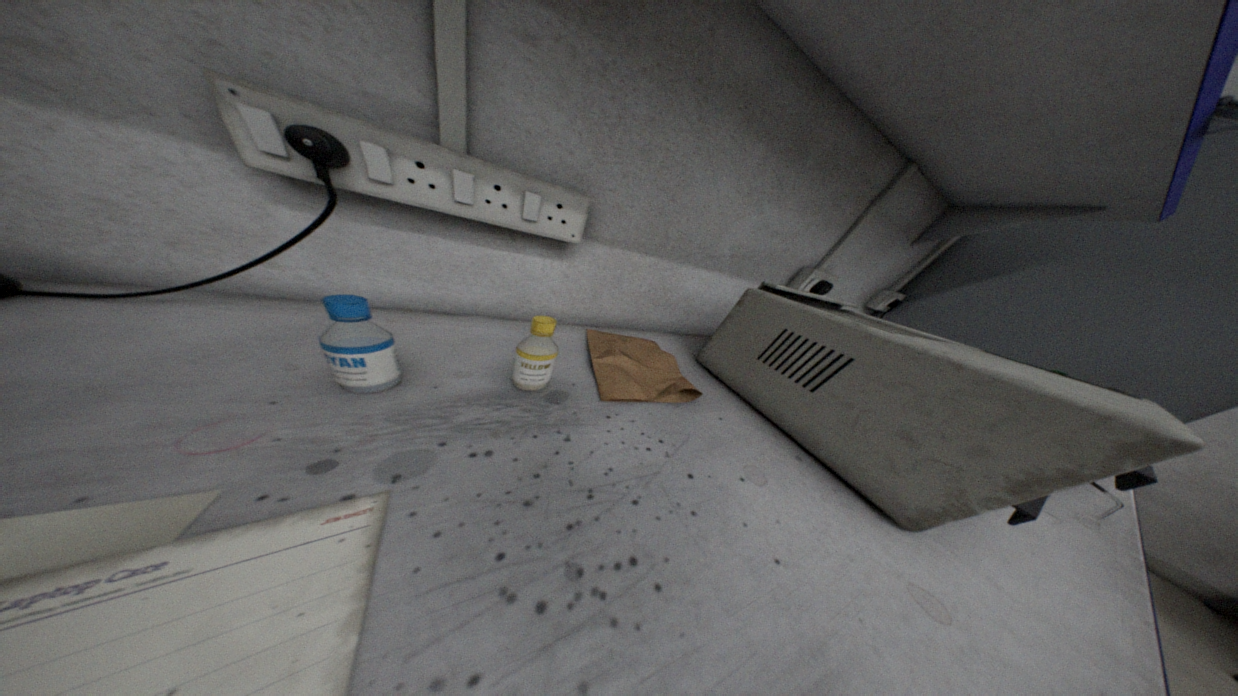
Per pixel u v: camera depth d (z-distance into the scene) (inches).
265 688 3.78
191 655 3.86
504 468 7.91
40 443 5.72
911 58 12.08
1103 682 6.63
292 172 9.93
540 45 10.45
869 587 7.36
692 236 18.81
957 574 8.47
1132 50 9.55
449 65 9.80
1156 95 10.83
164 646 3.87
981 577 8.59
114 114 8.61
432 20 9.27
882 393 10.08
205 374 8.31
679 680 4.87
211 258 11.71
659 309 22.89
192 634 4.02
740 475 10.10
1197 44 8.90
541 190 12.89
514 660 4.61
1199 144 13.12
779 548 7.76
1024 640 7.09
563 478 8.10
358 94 9.87
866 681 5.52
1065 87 11.50
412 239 13.60
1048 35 9.78
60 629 3.78
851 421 10.87
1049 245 25.18
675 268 20.32
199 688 3.65
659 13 10.86
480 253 15.11
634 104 12.65
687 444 10.98
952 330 30.12
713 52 12.24
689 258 20.08
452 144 11.29
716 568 6.82
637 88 12.27
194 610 4.22
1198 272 19.74
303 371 9.42
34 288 9.86
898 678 5.69
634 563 6.45
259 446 6.77
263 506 5.68
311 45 8.87
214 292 12.56
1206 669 32.57
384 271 14.21
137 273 11.30
